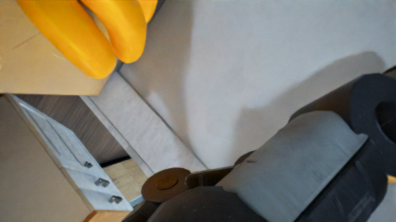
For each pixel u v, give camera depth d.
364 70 0.326
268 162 0.070
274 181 0.066
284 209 0.062
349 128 0.076
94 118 2.364
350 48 0.330
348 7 0.330
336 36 0.335
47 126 1.678
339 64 0.335
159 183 0.132
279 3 0.358
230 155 0.384
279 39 0.359
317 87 0.344
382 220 0.322
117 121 0.438
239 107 0.378
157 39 0.422
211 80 0.392
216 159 0.391
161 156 0.409
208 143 0.395
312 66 0.345
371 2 0.322
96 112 0.465
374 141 0.076
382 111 0.080
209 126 0.394
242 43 0.376
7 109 1.478
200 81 0.398
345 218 0.065
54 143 1.537
